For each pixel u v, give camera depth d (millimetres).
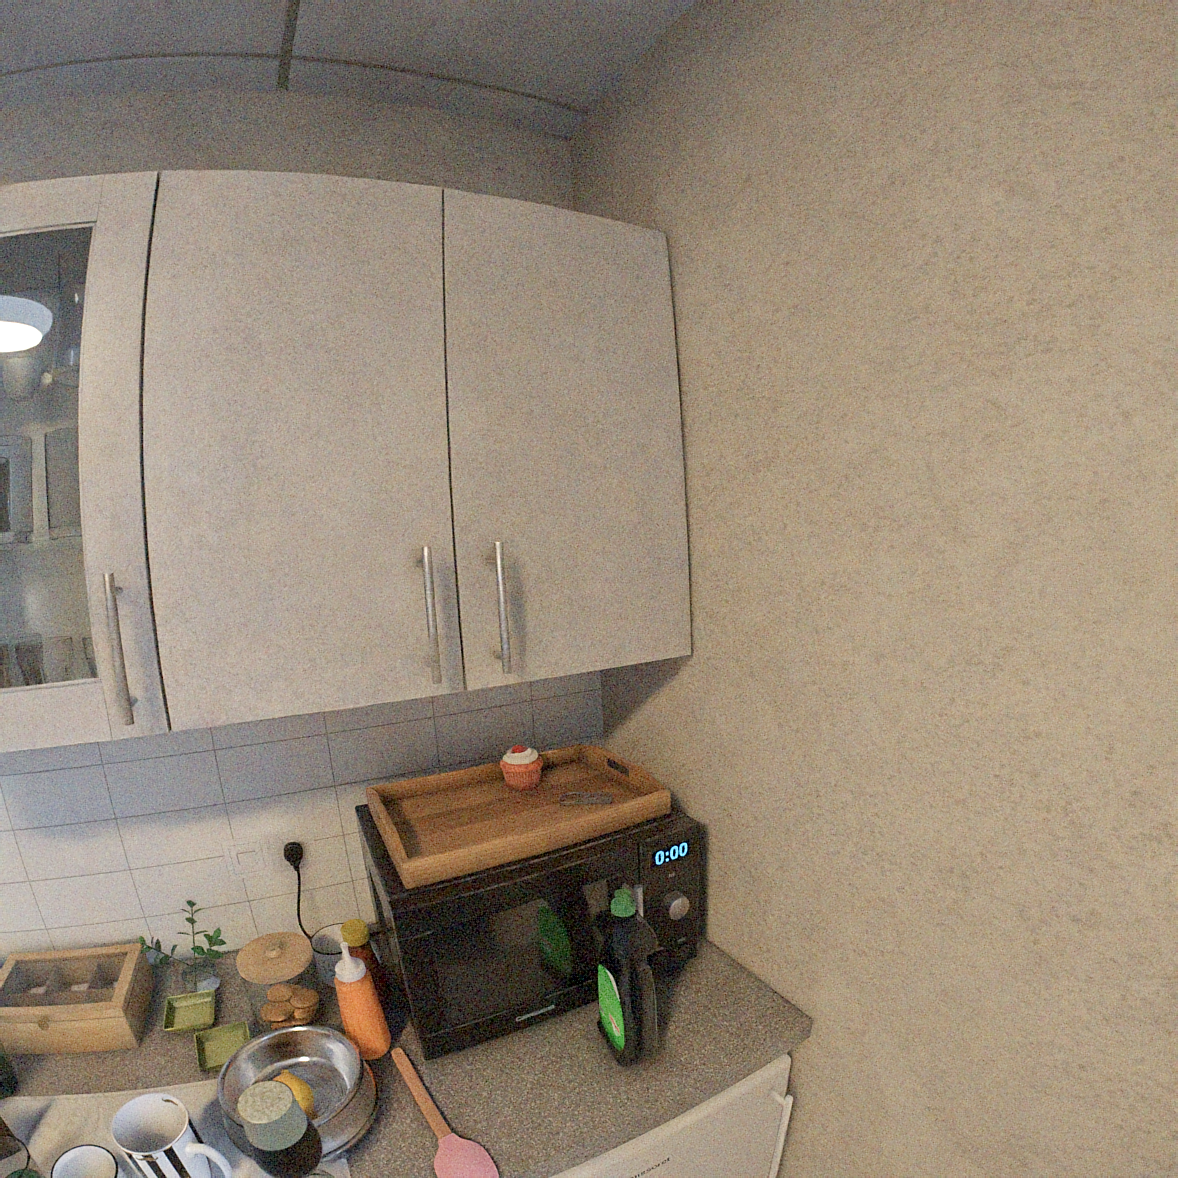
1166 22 200
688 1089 647
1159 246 308
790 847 795
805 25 548
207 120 780
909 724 613
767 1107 730
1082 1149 366
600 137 1007
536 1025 787
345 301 660
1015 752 499
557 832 812
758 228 711
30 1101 481
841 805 709
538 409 793
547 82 920
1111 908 401
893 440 594
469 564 768
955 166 453
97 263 514
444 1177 512
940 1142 537
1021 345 447
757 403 771
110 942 824
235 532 631
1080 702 439
